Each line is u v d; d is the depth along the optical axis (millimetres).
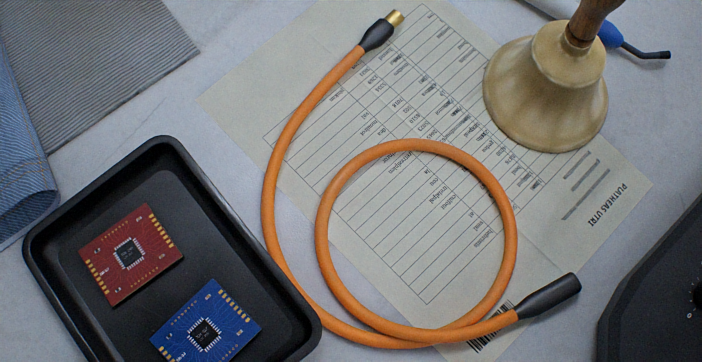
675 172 397
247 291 374
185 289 374
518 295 373
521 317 360
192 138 408
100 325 367
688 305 338
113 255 376
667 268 345
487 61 424
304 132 408
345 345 366
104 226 387
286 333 366
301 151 404
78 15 436
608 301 371
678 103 413
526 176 397
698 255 347
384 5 438
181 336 361
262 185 397
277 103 415
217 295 369
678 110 412
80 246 383
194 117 413
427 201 393
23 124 384
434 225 388
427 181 397
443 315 370
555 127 390
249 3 440
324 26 433
